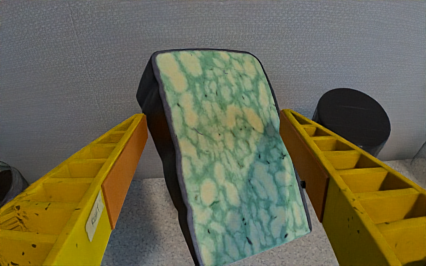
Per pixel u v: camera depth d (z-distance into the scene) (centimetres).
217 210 14.6
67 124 39.9
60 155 45.0
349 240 8.0
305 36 32.6
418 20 30.6
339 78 37.8
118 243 43.8
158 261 42.5
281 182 16.7
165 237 44.7
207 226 14.2
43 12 26.7
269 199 16.0
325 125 31.8
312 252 43.6
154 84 15.5
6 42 28.4
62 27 28.5
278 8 29.6
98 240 9.0
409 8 29.4
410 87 39.7
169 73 15.6
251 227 15.1
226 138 15.9
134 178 51.6
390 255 6.1
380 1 28.9
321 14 30.3
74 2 26.6
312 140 12.4
